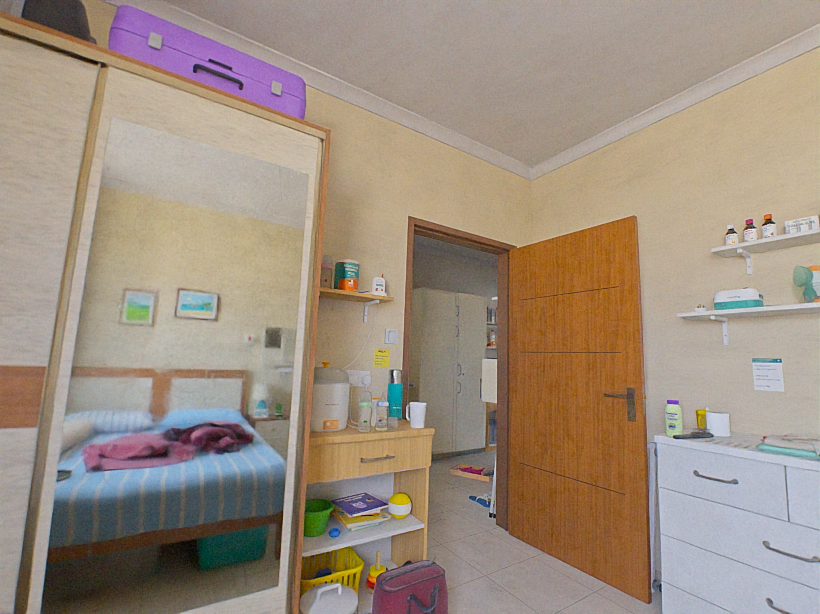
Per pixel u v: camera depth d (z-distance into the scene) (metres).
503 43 1.785
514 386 2.602
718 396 1.825
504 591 1.881
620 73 1.935
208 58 1.287
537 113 2.283
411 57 1.892
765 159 1.756
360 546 1.923
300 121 1.371
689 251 1.998
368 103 2.192
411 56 1.886
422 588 1.512
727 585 1.357
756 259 1.752
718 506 1.408
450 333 4.632
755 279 1.748
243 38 1.792
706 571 1.415
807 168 1.626
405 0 1.585
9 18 0.952
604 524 1.999
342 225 2.062
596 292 2.178
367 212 2.155
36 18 1.110
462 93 2.138
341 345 1.995
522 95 2.133
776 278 1.684
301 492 1.252
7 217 0.946
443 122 2.409
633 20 1.628
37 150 0.989
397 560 1.949
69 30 1.154
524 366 2.549
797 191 1.648
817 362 1.544
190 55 1.270
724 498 1.395
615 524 1.952
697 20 1.609
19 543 0.902
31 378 0.943
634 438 1.923
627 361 1.993
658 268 2.124
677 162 2.090
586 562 2.055
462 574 2.024
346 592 1.419
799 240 1.563
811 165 1.616
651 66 1.878
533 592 1.879
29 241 0.965
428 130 2.427
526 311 2.584
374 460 1.609
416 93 2.152
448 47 1.822
